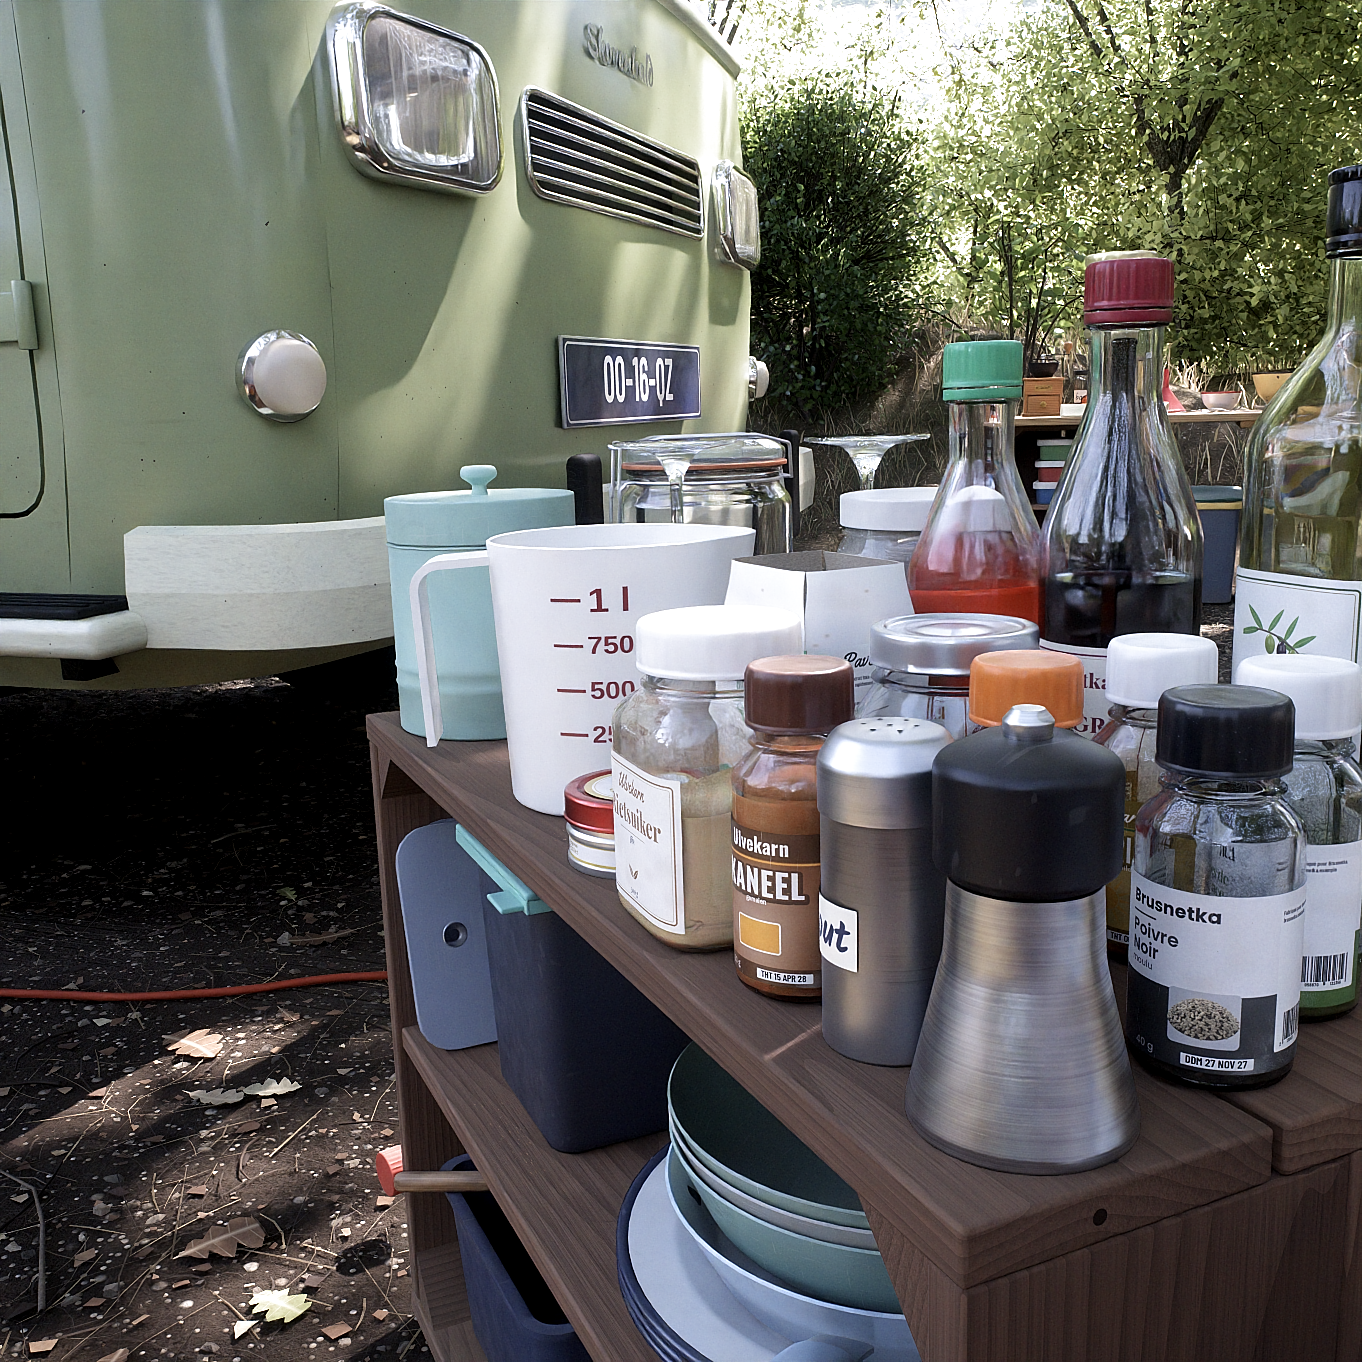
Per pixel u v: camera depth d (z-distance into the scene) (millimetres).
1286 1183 360
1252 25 12995
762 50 19826
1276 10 11369
